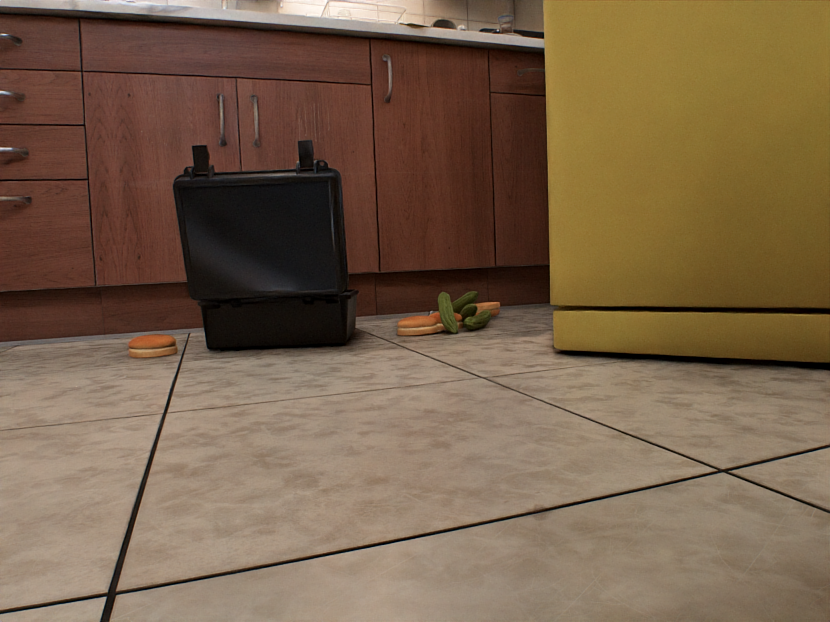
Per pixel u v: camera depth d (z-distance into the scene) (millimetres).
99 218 1563
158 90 1591
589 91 995
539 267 2095
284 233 1186
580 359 1015
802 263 839
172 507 445
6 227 1490
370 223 1814
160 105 1596
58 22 1498
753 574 316
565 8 1007
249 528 405
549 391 785
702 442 545
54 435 657
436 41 1840
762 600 291
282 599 315
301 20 1668
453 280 1988
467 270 2003
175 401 814
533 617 290
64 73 1512
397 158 1830
